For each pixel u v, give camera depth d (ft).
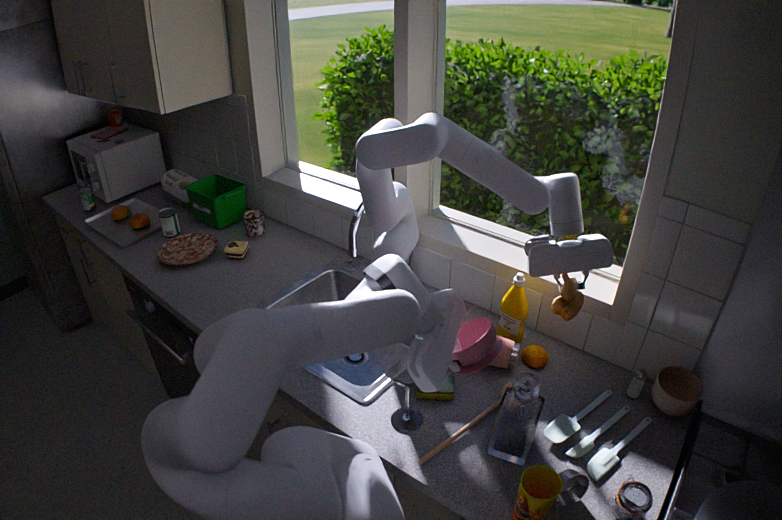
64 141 7.848
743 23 2.458
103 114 8.279
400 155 3.375
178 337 5.625
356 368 5.049
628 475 3.197
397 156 3.387
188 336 5.313
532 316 4.592
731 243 3.094
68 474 6.314
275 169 6.612
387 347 5.318
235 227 6.519
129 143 7.215
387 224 3.979
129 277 5.693
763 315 3.113
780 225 2.805
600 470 3.232
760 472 3.133
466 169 3.490
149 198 7.443
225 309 4.992
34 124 7.286
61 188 8.096
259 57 5.741
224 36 5.689
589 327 4.225
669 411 3.496
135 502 6.046
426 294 2.740
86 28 5.963
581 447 3.402
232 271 5.601
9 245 9.903
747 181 2.869
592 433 3.559
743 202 2.944
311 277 5.466
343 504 2.113
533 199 3.273
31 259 8.017
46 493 5.975
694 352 3.614
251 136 6.257
